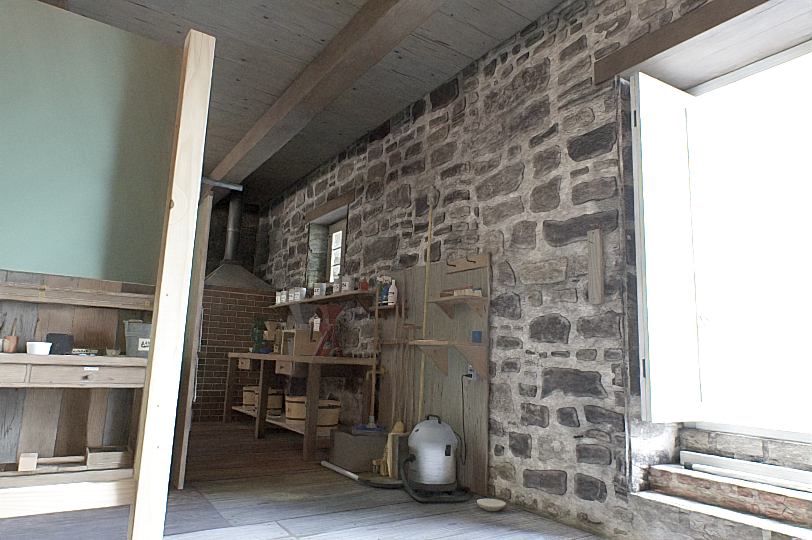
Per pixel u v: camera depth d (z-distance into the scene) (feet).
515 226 11.449
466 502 10.583
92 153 5.577
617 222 9.364
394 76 14.395
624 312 9.029
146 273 5.744
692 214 9.416
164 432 5.405
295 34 12.686
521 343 10.887
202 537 8.000
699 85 9.927
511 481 10.670
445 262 13.256
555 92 10.980
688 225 9.367
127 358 10.296
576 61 10.620
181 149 5.822
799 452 7.858
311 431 14.129
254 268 27.139
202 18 12.218
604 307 9.380
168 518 8.817
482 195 12.524
